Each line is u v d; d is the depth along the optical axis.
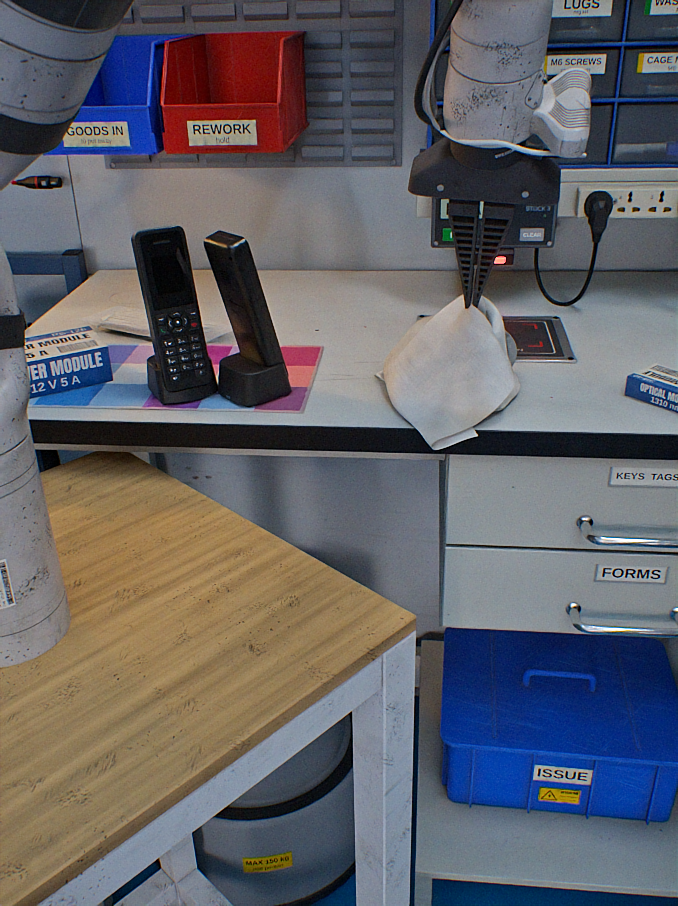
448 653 1.409
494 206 0.727
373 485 1.546
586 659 1.387
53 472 0.916
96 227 1.374
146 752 0.570
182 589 0.727
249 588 0.726
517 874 1.211
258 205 1.330
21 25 0.362
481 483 0.876
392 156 1.266
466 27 0.592
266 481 1.566
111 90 1.260
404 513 1.567
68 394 0.933
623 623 0.940
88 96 1.208
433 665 1.593
